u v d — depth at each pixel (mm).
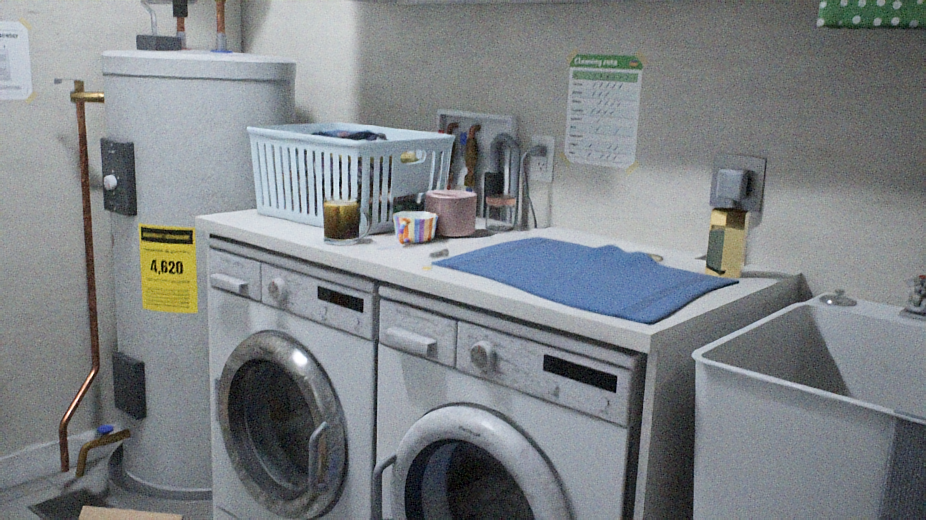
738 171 1861
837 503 1265
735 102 1883
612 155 2098
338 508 2004
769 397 1301
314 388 1935
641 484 1465
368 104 2628
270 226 2102
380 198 2101
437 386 1734
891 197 1707
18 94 2479
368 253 1860
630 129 2056
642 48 2008
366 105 2634
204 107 2295
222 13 2411
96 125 2664
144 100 2292
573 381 1507
